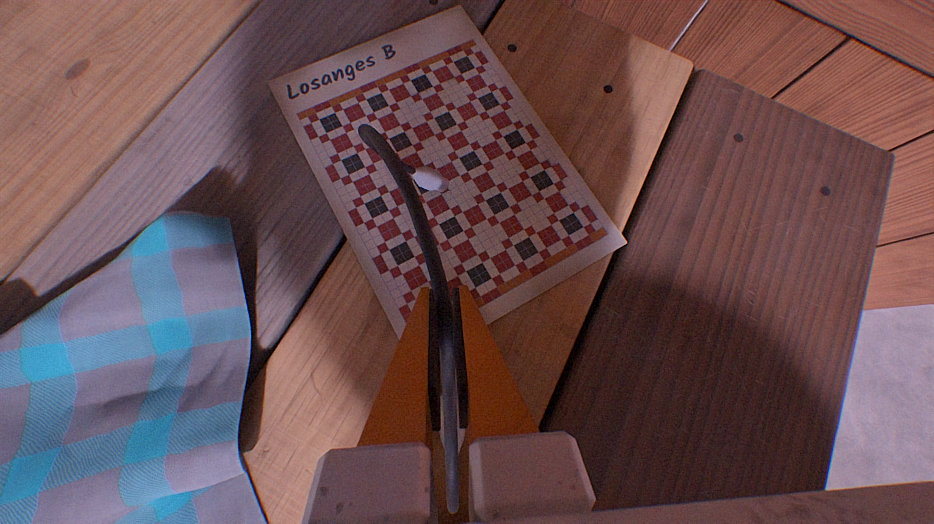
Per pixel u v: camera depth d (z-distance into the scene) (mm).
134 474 143
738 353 197
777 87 416
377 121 222
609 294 203
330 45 237
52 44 227
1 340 157
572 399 186
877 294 586
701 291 205
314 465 173
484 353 75
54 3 235
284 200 207
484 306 196
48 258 192
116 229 198
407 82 231
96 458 146
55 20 232
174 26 235
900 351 1004
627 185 221
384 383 69
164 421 154
